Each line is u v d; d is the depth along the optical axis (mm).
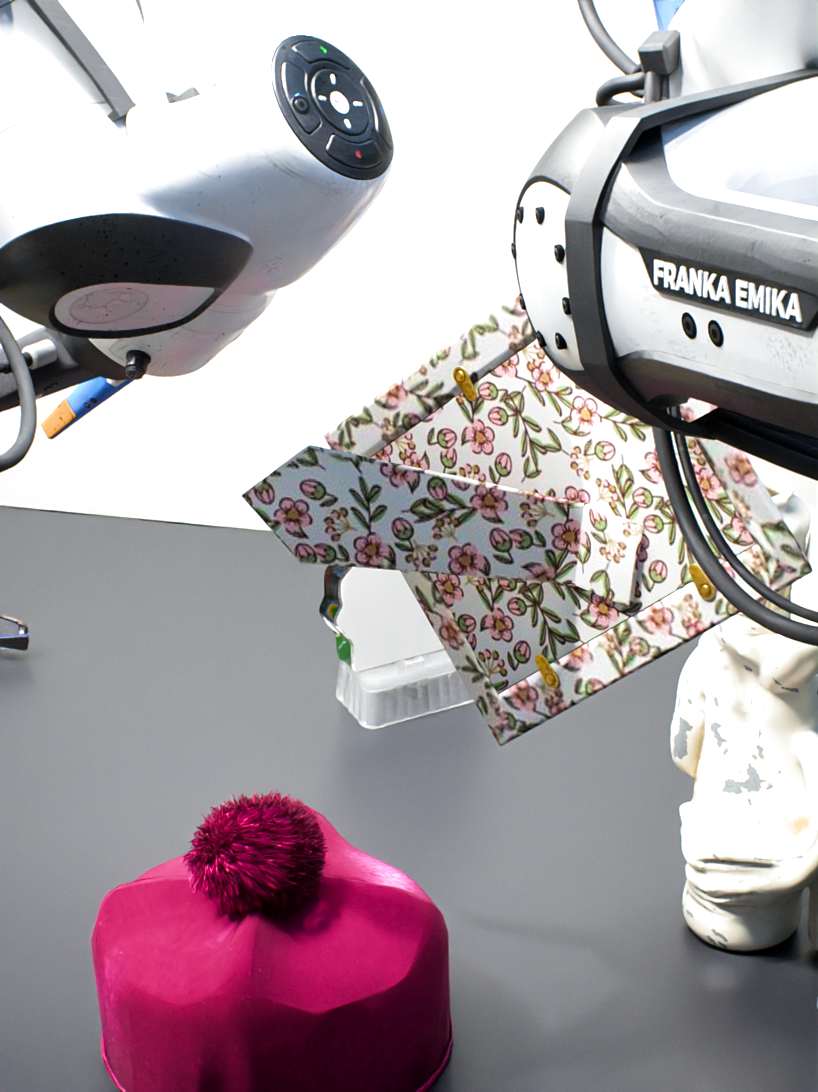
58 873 1731
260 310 1263
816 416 778
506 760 1831
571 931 1663
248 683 1927
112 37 1159
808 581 1523
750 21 927
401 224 1979
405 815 1777
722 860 1612
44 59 1142
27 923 1686
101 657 1964
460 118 1931
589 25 1120
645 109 880
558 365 917
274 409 2075
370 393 2048
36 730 1881
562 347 898
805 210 796
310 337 2039
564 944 1652
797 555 1190
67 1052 1576
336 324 2029
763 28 925
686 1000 1602
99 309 1165
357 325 2025
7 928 1682
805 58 927
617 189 861
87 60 1139
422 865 1728
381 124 1187
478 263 1979
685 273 823
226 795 1804
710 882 1620
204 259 1161
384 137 1185
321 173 1155
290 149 1149
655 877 1710
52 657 1966
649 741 1847
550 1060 1557
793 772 1586
